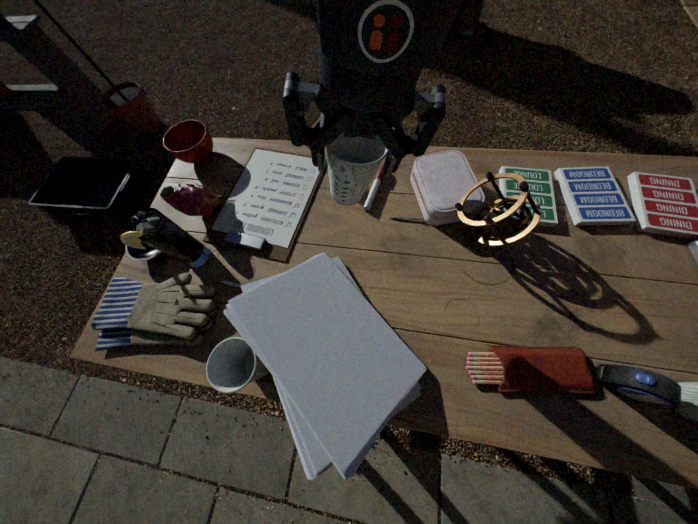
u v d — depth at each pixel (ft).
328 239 1.798
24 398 4.013
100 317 1.616
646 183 1.673
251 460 3.383
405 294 1.585
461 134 5.368
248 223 1.899
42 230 5.423
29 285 4.879
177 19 8.733
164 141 2.058
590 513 2.868
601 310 1.438
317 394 1.123
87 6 9.908
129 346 1.625
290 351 1.196
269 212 1.921
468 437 1.264
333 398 1.134
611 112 5.191
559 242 1.623
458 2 0.304
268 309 1.285
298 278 1.451
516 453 3.147
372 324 1.424
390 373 1.287
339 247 1.777
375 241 1.755
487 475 3.088
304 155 2.132
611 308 1.437
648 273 1.494
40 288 4.844
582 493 2.942
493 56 6.272
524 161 1.903
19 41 4.935
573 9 6.716
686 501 2.831
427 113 0.668
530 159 1.905
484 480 3.072
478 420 1.288
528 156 1.918
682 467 1.144
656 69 5.550
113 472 3.487
